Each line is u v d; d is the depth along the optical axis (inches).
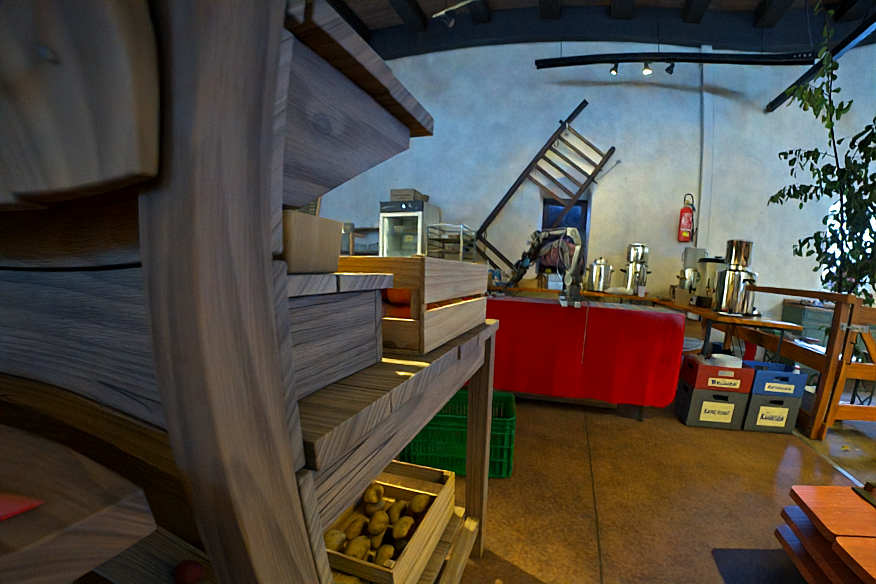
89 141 5.04
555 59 131.94
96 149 5.04
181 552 28.30
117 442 12.36
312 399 13.20
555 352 89.44
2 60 5.05
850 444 71.51
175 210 5.62
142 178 5.22
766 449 72.47
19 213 10.70
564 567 41.81
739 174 146.88
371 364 18.27
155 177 5.38
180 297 6.04
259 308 7.61
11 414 15.49
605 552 44.33
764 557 40.13
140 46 4.57
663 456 70.94
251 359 7.51
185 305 6.04
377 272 20.28
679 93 144.86
